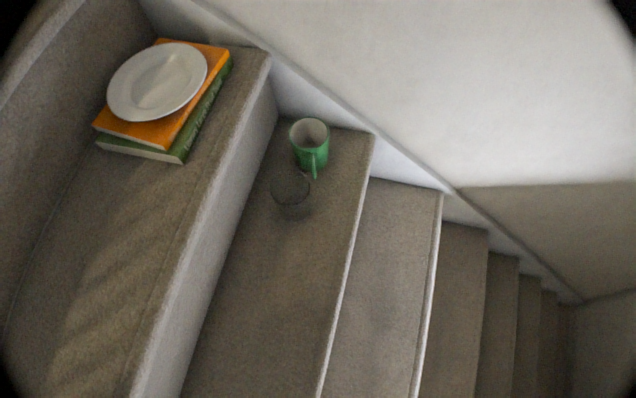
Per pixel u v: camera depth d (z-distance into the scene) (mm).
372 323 748
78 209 447
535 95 527
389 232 835
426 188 883
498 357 1058
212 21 531
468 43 476
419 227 837
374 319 752
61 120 430
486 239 1022
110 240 426
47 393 345
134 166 472
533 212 899
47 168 425
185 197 448
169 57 495
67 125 443
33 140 391
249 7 511
